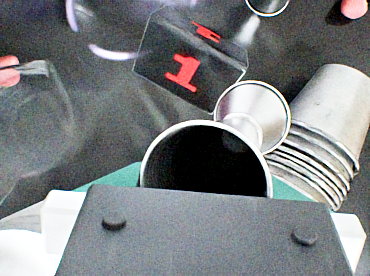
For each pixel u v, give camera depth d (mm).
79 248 107
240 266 106
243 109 232
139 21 425
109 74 422
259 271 105
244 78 432
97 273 101
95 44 421
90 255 106
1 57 395
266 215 124
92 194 126
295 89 437
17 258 335
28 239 340
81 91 419
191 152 198
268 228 119
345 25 442
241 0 433
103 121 421
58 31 418
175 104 426
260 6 424
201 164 205
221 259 108
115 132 421
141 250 108
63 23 419
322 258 110
